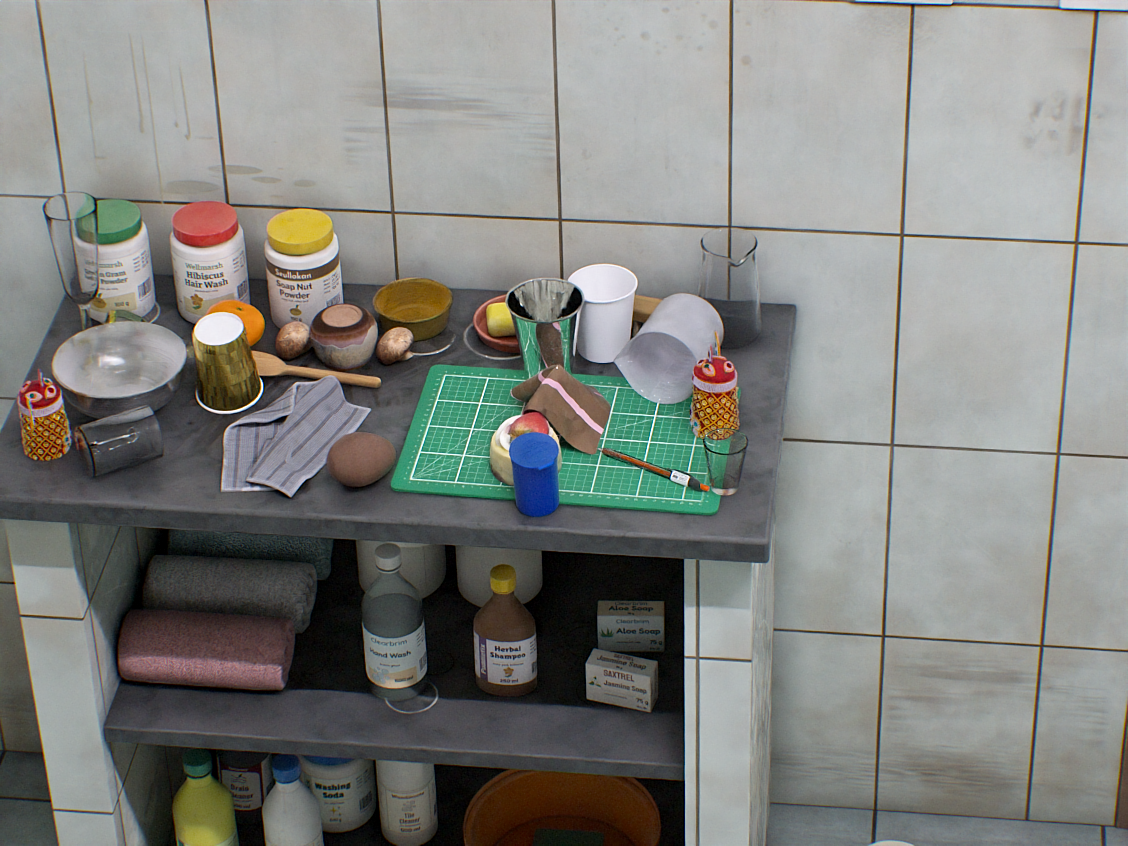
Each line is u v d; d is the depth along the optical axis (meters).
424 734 3.520
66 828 3.642
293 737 3.523
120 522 3.298
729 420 3.328
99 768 3.576
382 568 3.476
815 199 3.477
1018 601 3.778
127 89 3.515
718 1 3.345
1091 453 3.633
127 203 3.551
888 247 3.502
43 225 3.643
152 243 3.637
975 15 3.313
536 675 3.568
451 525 3.240
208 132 3.535
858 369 3.607
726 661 3.351
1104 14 3.291
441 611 3.703
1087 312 3.517
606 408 3.361
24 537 3.382
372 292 3.610
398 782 3.831
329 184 3.554
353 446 3.259
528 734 3.514
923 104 3.386
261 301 3.601
